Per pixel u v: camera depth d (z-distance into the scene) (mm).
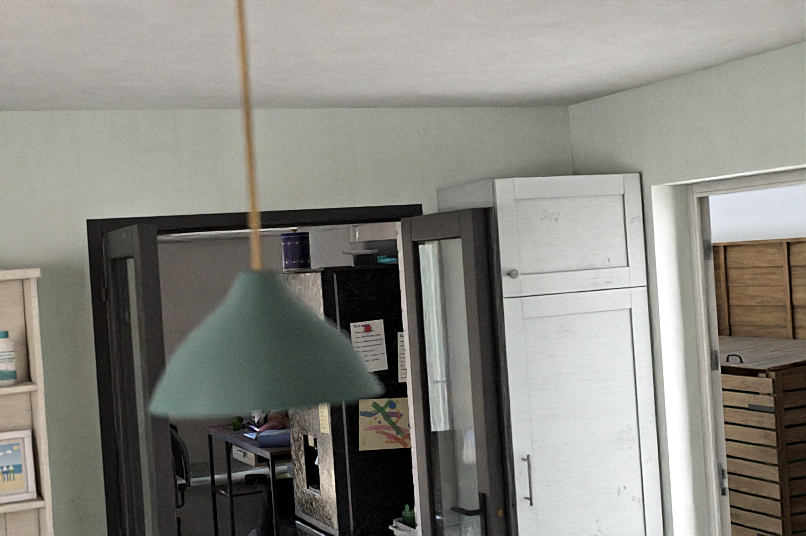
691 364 4121
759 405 6361
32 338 3511
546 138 4471
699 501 4120
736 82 3637
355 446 4816
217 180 3937
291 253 5146
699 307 4104
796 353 6636
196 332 1557
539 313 3914
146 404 3299
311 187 4074
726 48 3390
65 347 3721
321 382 1482
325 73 3356
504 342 3867
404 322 4461
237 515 7054
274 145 4023
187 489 6900
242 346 1486
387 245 5231
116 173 3800
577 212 3994
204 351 1499
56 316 3711
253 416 6718
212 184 3930
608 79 3861
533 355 3910
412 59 3218
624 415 4053
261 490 6512
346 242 6664
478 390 3723
